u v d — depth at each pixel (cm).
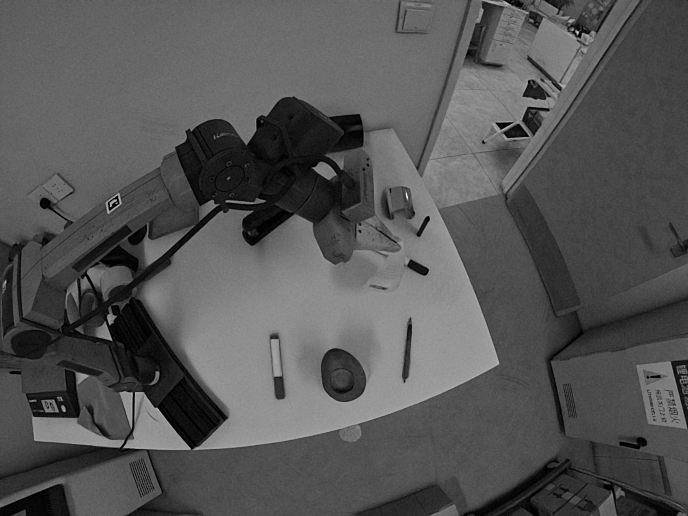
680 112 35.9
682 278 56.0
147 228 65.6
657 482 51.0
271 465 105.9
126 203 17.4
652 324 62.4
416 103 72.4
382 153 74.9
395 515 83.1
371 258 63.0
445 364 54.0
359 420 49.6
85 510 42.2
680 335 41.2
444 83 66.4
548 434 106.2
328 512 95.2
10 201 38.1
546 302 138.9
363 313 58.3
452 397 120.7
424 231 65.8
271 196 26.6
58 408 39.6
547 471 91.7
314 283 60.7
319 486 102.0
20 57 17.8
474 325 57.2
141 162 58.2
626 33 42.5
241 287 60.0
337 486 102.3
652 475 54.6
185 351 53.8
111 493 58.2
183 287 59.5
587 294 106.0
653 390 48.7
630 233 72.5
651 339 54.2
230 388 51.3
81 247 15.2
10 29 13.8
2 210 37.9
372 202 28.0
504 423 112.7
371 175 30.3
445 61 58.5
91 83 31.5
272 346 53.8
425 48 53.8
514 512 75.5
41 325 13.1
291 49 47.3
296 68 52.5
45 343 14.4
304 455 109.2
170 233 64.7
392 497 99.0
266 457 107.6
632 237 71.7
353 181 28.3
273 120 21.9
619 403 64.9
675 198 46.8
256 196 26.0
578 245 108.6
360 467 106.9
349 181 27.4
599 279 96.2
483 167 176.1
